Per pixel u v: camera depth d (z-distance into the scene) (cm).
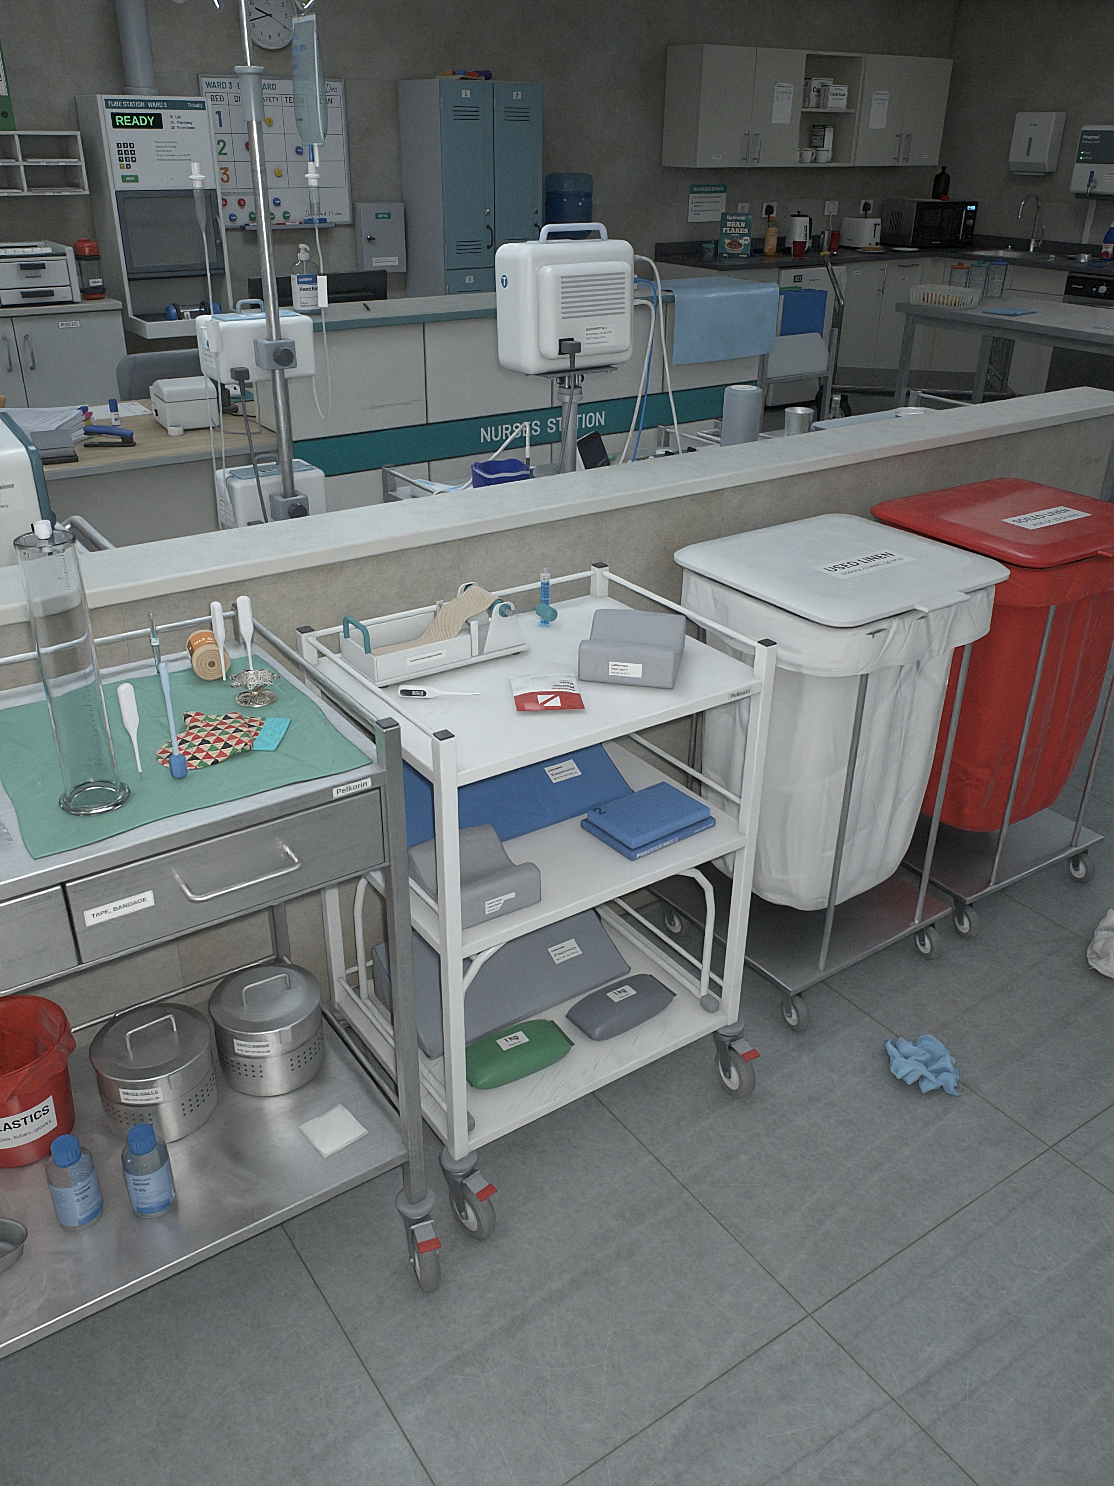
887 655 207.3
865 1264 189.0
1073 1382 171.6
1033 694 242.3
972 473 281.9
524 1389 169.7
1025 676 245.3
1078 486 309.4
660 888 261.0
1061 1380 171.8
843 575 213.1
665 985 223.5
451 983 171.7
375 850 149.5
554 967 221.6
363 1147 175.5
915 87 757.7
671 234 734.3
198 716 154.0
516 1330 178.0
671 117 694.1
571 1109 218.1
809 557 222.0
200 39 546.5
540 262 222.6
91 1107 181.9
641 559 232.9
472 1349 175.1
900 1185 203.3
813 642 202.7
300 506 228.0
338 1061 191.5
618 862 190.5
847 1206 199.2
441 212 600.2
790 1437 163.9
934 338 805.8
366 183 615.4
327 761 146.6
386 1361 173.3
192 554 185.9
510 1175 204.2
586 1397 168.7
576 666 188.8
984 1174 205.6
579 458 282.1
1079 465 305.9
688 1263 188.8
